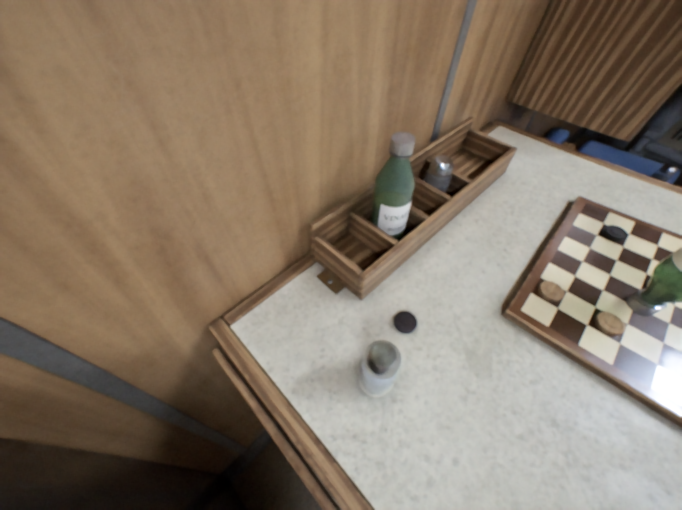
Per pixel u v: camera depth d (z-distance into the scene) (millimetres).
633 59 537
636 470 308
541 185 571
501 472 306
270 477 911
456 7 393
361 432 328
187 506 520
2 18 157
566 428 329
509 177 587
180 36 208
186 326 384
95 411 359
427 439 323
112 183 231
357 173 456
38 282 235
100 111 201
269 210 369
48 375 289
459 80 507
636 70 541
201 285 361
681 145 1726
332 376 364
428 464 310
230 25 225
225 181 301
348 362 374
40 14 164
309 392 353
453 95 522
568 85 613
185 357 420
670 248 459
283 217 395
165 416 467
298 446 321
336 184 435
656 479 305
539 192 560
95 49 184
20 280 227
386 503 291
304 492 889
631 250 457
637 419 335
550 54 608
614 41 541
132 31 190
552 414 337
